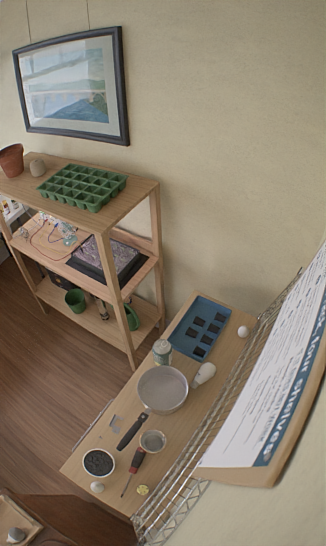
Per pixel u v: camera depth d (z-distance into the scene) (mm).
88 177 1152
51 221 1680
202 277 1517
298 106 703
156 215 1288
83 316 1869
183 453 836
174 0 593
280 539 98
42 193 1130
